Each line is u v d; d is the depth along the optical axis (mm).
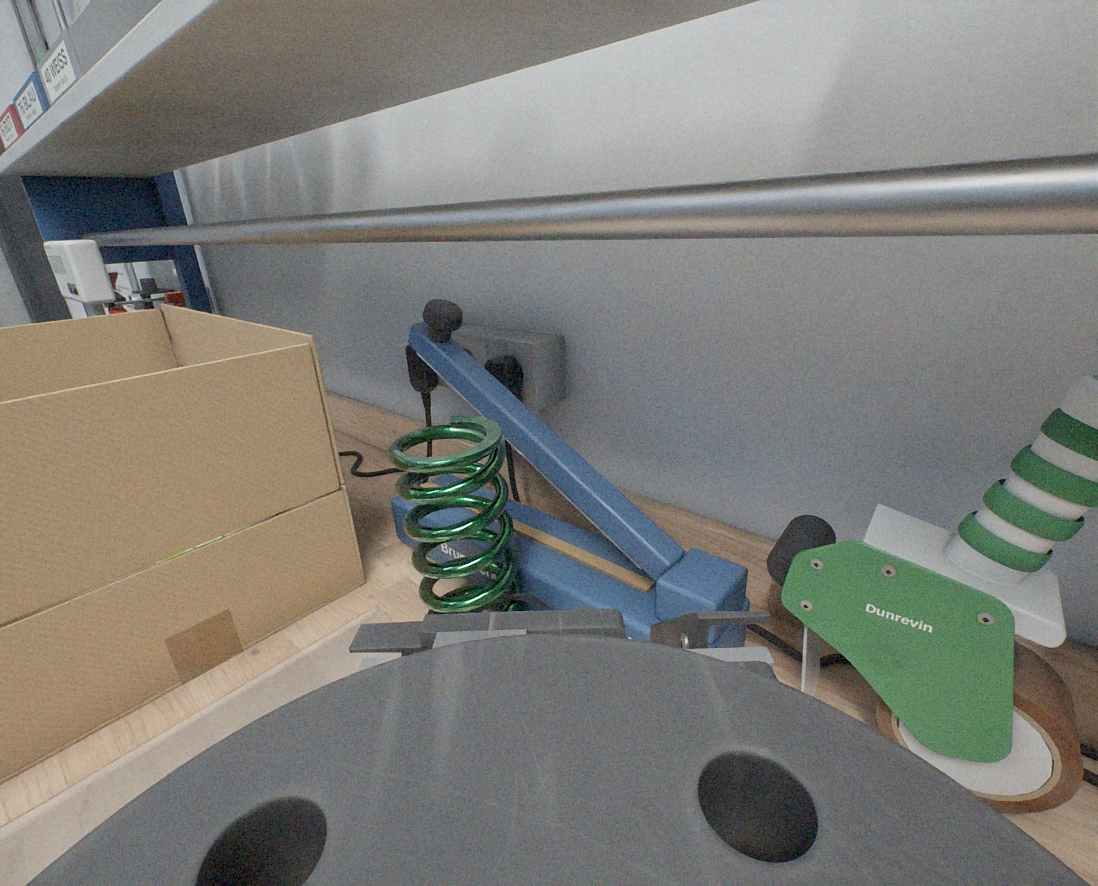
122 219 1136
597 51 476
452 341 547
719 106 424
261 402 458
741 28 397
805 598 357
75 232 1087
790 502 488
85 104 513
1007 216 178
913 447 408
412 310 781
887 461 423
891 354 399
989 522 299
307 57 396
